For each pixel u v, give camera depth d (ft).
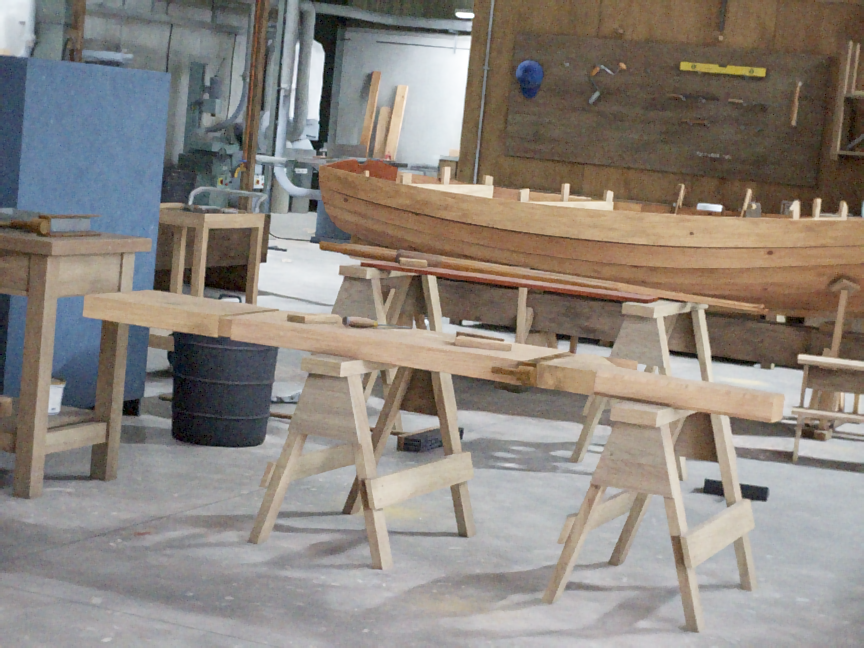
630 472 18.342
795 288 31.687
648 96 43.348
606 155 43.820
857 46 41.322
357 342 19.677
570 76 44.057
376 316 27.885
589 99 43.775
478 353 19.174
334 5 76.891
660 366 26.222
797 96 42.012
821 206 42.000
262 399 25.621
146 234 26.702
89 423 22.257
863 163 41.588
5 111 23.918
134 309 20.718
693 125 42.973
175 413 25.652
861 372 31.984
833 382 29.604
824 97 41.780
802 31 41.952
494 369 18.935
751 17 42.381
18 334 24.300
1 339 24.136
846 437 31.829
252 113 46.680
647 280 32.005
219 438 25.379
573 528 18.651
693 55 42.883
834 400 32.429
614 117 43.694
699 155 42.954
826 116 41.848
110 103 25.487
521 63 44.239
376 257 29.168
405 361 19.474
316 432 19.662
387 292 35.358
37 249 20.777
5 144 23.946
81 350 25.625
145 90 26.209
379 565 19.505
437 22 79.805
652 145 43.375
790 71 42.042
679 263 31.447
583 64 43.917
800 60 41.942
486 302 34.587
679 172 43.161
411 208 33.258
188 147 73.415
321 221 64.027
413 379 21.821
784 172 42.218
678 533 18.251
